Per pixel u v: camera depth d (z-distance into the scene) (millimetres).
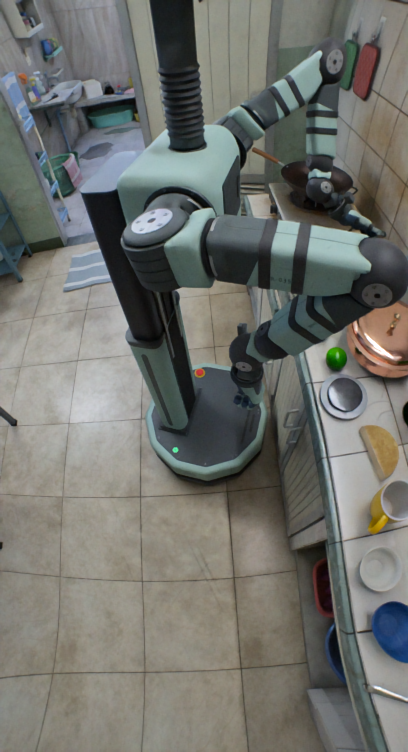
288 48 1516
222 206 551
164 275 468
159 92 1626
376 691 505
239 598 1270
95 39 3601
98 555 1406
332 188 751
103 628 1222
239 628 1198
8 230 2392
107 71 3878
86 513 1517
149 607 1270
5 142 1811
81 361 1987
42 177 2148
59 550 1420
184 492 1550
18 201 2192
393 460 717
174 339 1065
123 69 3876
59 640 1197
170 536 1443
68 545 1433
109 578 1346
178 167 490
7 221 2320
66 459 1670
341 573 622
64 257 2539
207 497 1529
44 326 2165
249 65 1452
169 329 1001
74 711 1076
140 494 1558
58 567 1375
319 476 788
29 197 2182
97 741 1035
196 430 1448
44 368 1983
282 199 1439
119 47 3675
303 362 908
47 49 3027
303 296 502
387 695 500
